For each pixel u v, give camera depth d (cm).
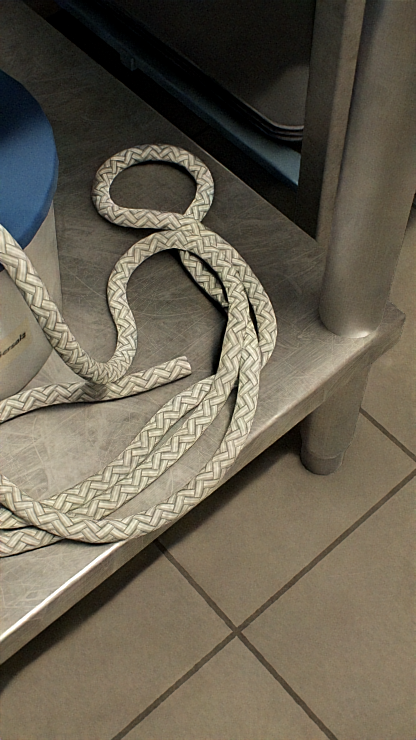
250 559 69.8
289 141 69.2
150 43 75.0
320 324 56.9
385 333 56.7
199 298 58.1
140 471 50.4
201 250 57.1
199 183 61.9
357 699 64.3
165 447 51.2
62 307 57.2
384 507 72.0
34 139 47.1
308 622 67.2
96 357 55.8
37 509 48.0
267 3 77.5
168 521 49.6
